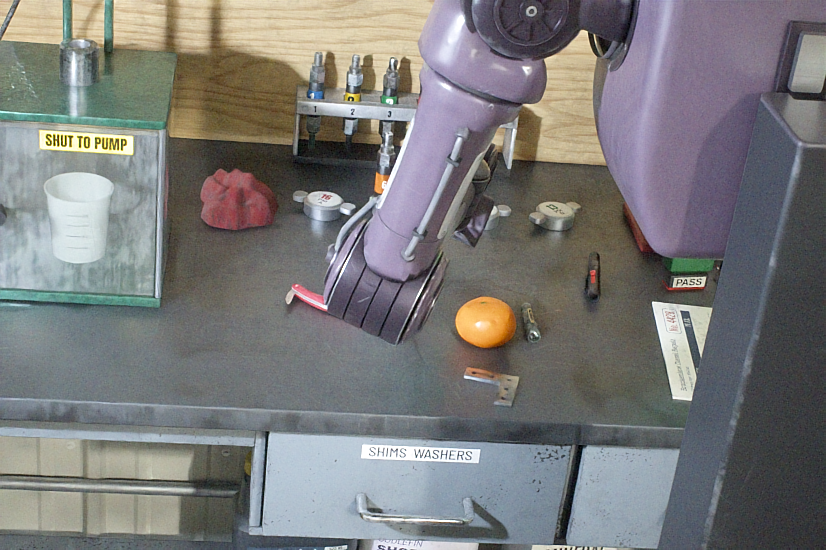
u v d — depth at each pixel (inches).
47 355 65.37
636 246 80.45
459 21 46.04
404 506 67.22
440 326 71.05
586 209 83.73
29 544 97.58
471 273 75.88
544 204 81.94
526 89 47.17
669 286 76.43
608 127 48.40
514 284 75.37
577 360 69.71
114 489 97.56
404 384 66.40
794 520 47.40
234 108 85.51
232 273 73.29
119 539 98.95
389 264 50.96
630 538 69.12
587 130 87.89
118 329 67.80
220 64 84.18
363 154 85.74
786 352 44.22
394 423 64.45
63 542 98.10
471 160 48.73
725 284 46.14
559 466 66.83
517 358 69.30
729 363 45.59
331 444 65.30
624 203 83.77
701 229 46.67
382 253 50.87
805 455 46.19
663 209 46.16
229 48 83.77
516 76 46.82
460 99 47.12
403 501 67.08
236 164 83.93
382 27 83.88
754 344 43.99
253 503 67.62
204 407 63.34
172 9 82.44
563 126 87.65
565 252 78.97
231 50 83.84
